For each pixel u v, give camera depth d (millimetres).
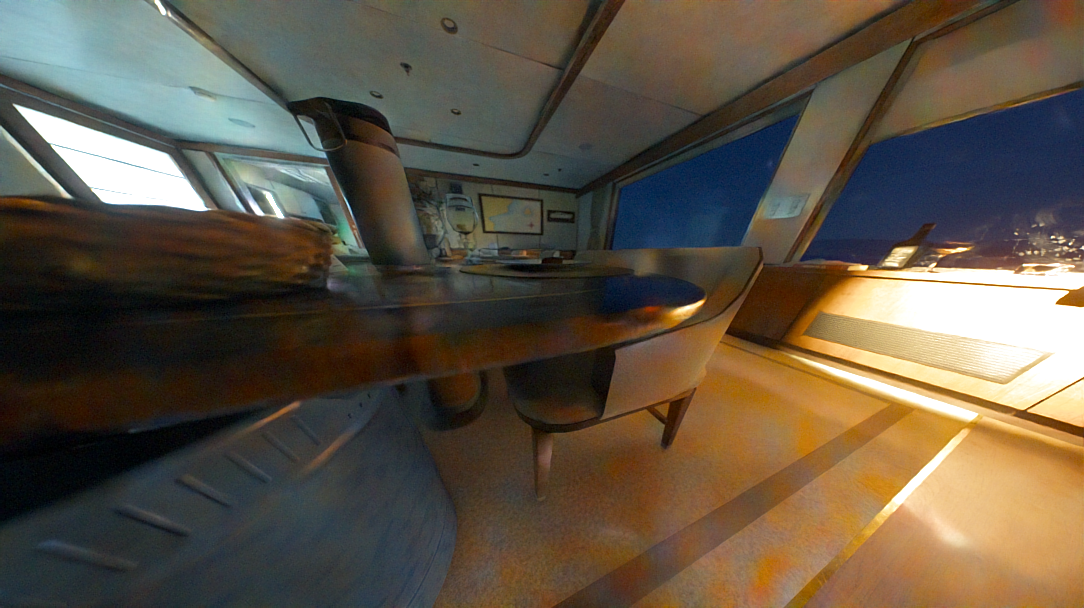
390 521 247
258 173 2694
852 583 404
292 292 172
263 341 84
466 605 375
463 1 904
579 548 449
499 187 3145
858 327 1054
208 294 136
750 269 372
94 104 1574
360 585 220
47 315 114
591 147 2140
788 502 536
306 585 174
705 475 599
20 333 89
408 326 102
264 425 138
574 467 618
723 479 589
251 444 134
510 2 906
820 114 1172
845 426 775
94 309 119
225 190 2301
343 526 194
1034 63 762
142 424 70
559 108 1570
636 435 728
